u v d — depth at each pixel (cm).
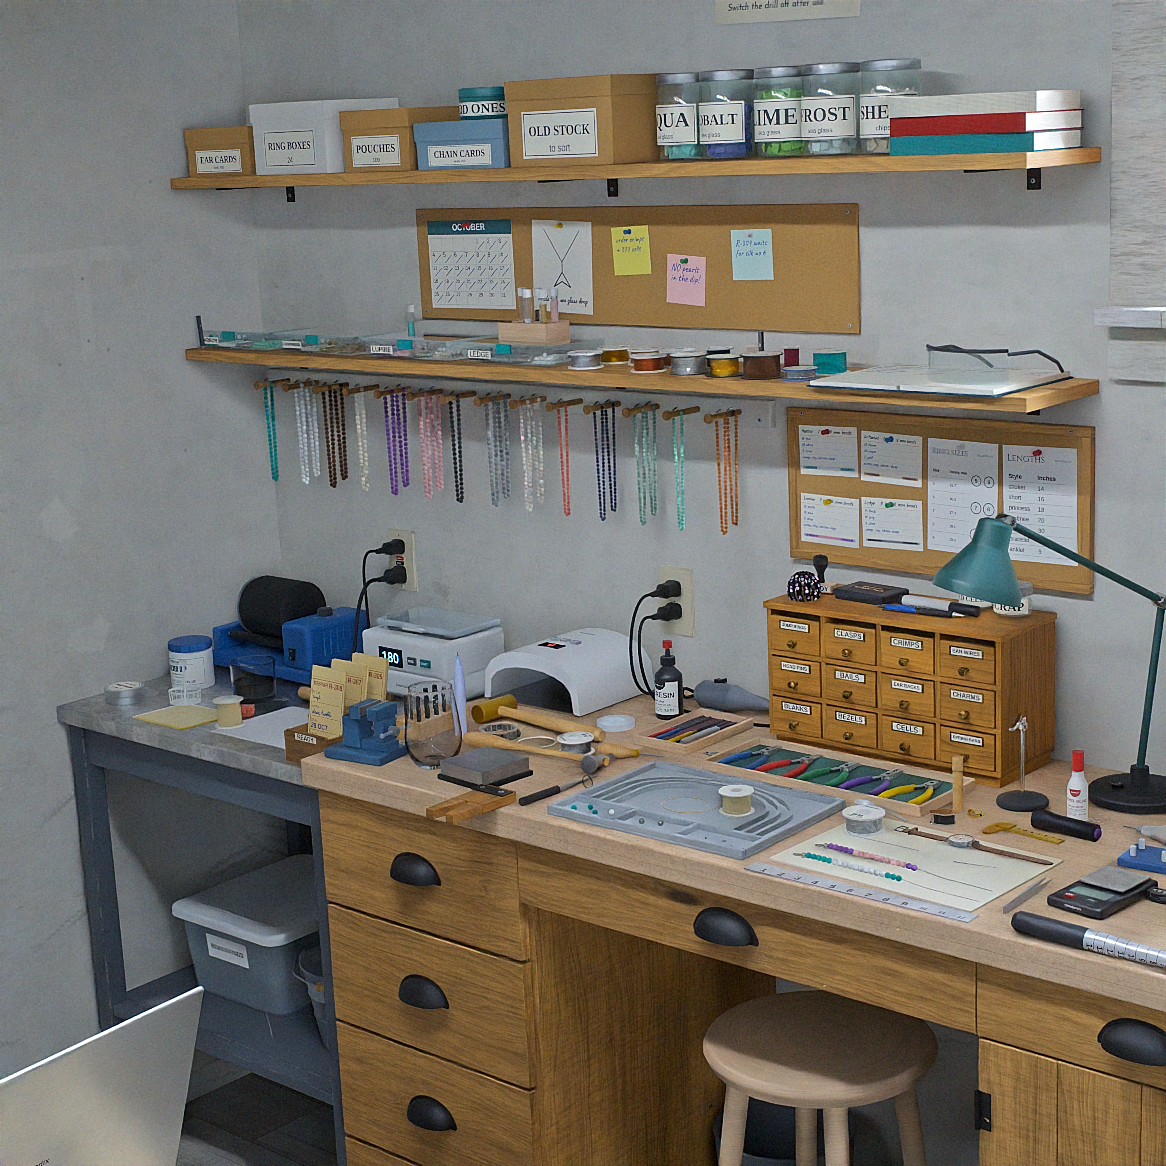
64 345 359.9
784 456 316.6
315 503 392.5
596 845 272.8
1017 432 287.7
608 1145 307.4
